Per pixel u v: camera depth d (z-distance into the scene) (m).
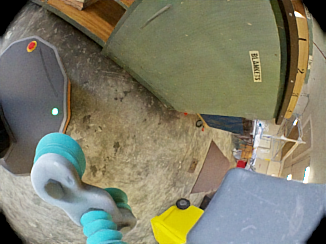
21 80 0.119
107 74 0.581
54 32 0.252
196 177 1.575
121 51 0.438
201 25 0.211
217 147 2.032
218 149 2.092
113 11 0.365
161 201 1.075
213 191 2.623
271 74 0.214
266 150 4.803
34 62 0.145
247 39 0.176
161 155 0.983
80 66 0.454
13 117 0.113
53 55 0.198
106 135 0.632
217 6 0.135
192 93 0.562
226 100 0.476
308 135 1.448
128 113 0.722
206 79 0.418
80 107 0.501
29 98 0.164
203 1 0.137
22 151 0.146
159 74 0.524
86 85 0.505
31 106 0.176
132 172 0.789
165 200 1.122
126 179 0.756
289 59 0.121
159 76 0.541
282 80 0.208
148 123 0.846
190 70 0.412
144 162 0.860
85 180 0.537
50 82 0.218
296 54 0.087
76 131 0.498
